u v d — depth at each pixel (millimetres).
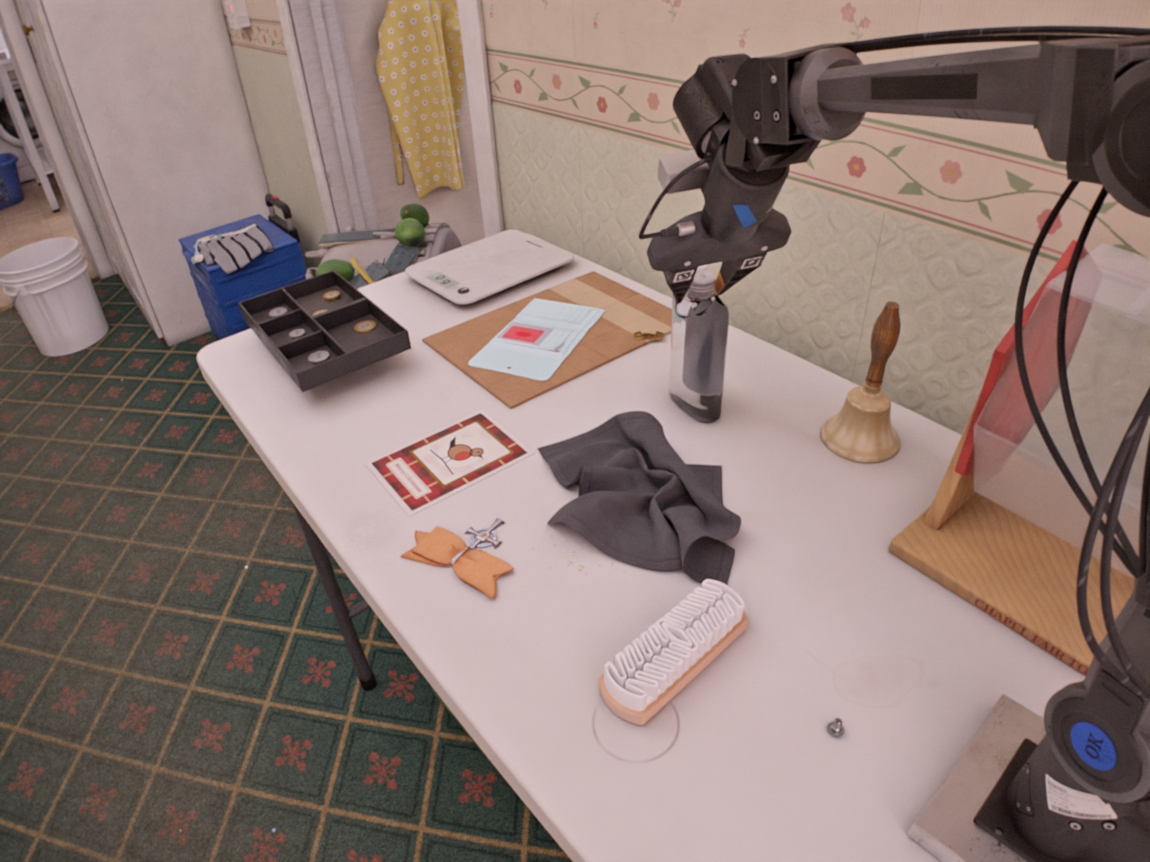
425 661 564
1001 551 598
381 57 2047
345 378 901
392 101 2120
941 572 587
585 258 1222
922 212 727
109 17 1964
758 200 533
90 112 2048
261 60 2060
